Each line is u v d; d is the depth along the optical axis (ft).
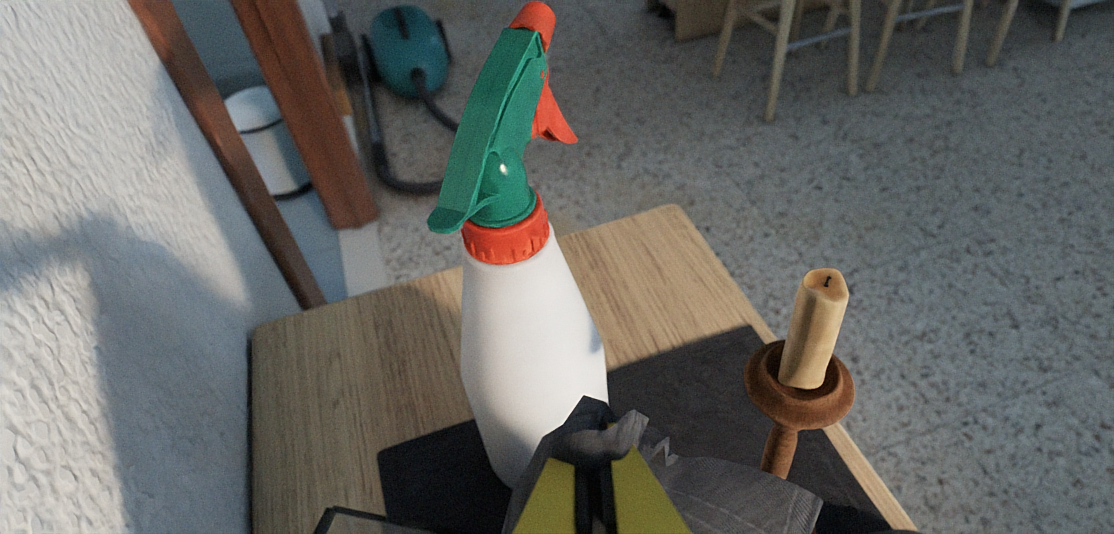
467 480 1.242
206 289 1.388
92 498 0.809
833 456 1.228
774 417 0.795
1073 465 3.900
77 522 0.769
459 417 1.347
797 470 1.214
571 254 1.660
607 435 0.375
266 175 5.961
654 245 1.664
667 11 8.428
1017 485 3.838
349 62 5.450
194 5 6.723
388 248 5.618
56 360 0.821
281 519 1.218
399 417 1.356
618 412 1.324
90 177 1.046
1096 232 5.219
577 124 6.755
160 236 1.240
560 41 8.044
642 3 8.638
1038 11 7.806
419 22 7.072
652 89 7.137
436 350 1.473
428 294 1.595
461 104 7.171
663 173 6.100
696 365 1.392
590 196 5.933
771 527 0.438
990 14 7.830
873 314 4.788
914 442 4.067
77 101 1.080
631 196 5.897
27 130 0.912
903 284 4.970
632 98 7.035
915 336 4.627
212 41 6.999
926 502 3.801
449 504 1.211
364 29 8.621
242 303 1.591
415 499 1.222
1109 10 7.715
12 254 0.800
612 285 1.577
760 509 0.440
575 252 1.664
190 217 1.423
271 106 5.688
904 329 4.676
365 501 1.232
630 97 7.052
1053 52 7.144
